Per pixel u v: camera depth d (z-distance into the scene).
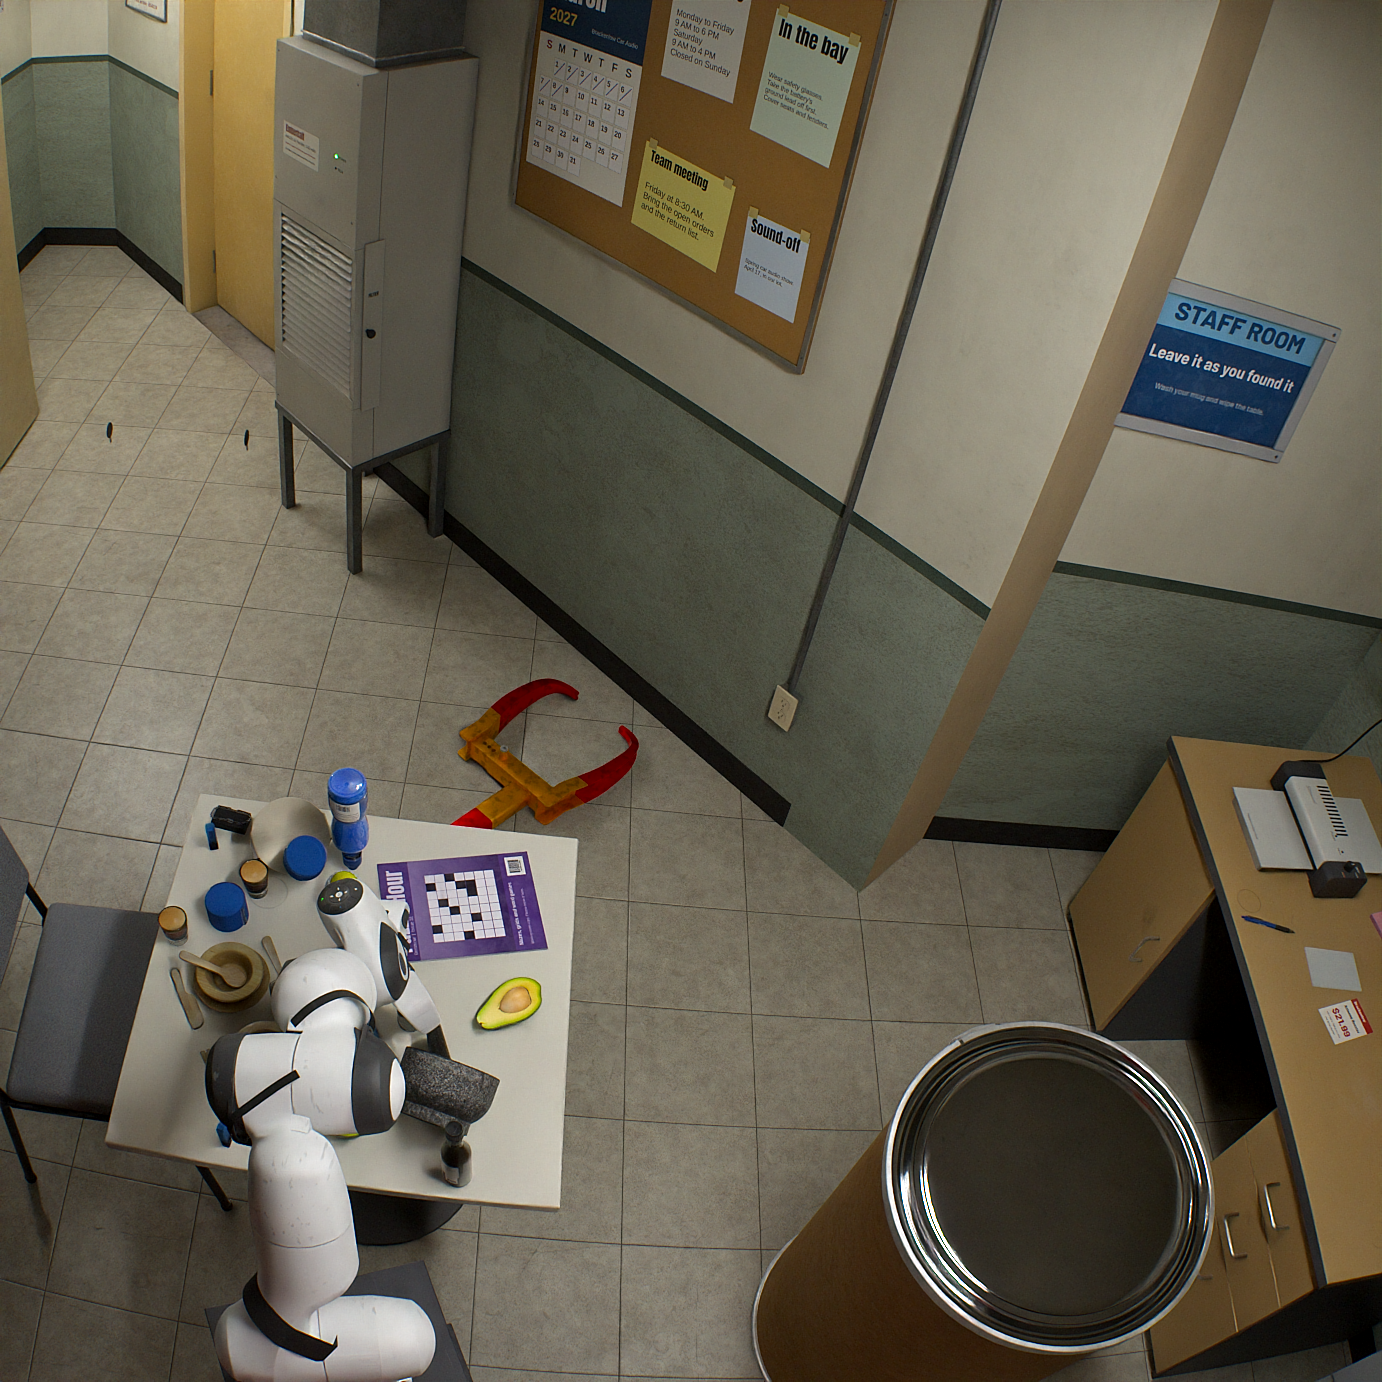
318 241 3.036
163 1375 1.938
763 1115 2.612
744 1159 2.525
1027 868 3.255
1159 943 2.586
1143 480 2.416
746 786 3.278
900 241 2.180
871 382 2.389
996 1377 1.579
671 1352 2.174
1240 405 2.260
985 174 1.975
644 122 2.491
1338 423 2.279
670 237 2.596
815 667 2.881
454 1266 2.245
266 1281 1.101
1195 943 2.540
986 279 2.080
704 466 2.867
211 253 4.621
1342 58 1.704
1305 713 2.928
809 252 2.338
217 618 3.474
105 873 2.775
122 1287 2.054
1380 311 2.074
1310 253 2.002
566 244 2.876
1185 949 2.556
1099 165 1.804
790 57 2.137
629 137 2.543
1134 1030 2.832
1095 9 1.661
